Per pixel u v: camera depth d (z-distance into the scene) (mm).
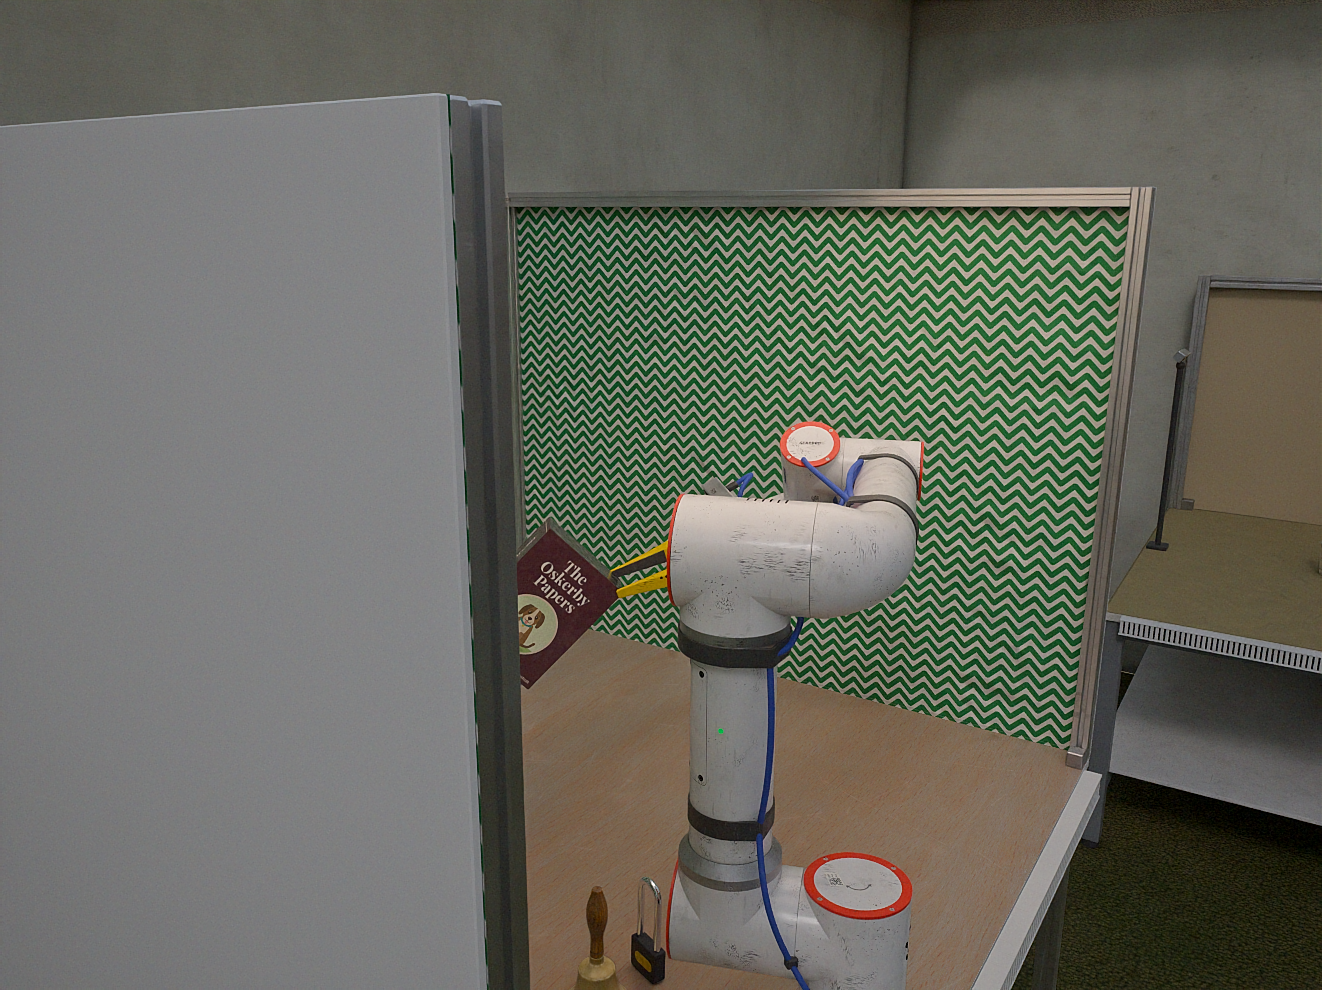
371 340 419
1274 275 3721
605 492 2351
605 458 2331
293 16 1893
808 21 3495
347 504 447
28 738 654
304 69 1927
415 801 465
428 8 2148
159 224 476
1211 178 3764
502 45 2337
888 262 1897
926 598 1994
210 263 462
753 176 3338
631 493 2313
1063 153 4010
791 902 1148
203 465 496
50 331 543
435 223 388
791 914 1141
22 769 667
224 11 1782
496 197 408
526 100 2426
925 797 1755
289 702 499
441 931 474
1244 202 3724
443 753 448
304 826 514
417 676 446
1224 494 3886
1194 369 3815
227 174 444
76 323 528
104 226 498
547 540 1443
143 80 1685
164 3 1695
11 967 743
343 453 442
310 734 496
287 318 443
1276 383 3724
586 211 2221
